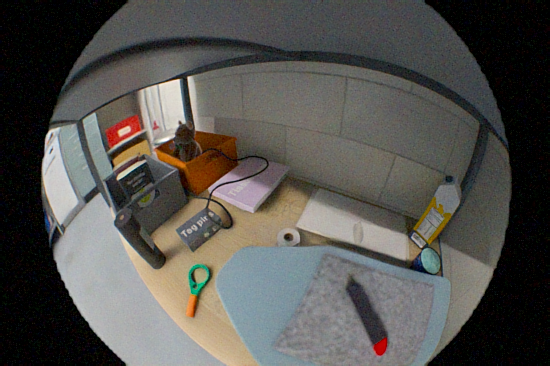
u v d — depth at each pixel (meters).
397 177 0.514
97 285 0.331
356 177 0.613
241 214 0.537
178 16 0.060
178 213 0.528
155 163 0.572
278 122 0.666
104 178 0.974
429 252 0.304
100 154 0.877
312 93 0.529
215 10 0.070
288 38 0.187
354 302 0.211
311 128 0.608
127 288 0.421
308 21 0.108
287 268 0.293
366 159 0.554
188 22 0.079
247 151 0.848
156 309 0.397
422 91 0.312
